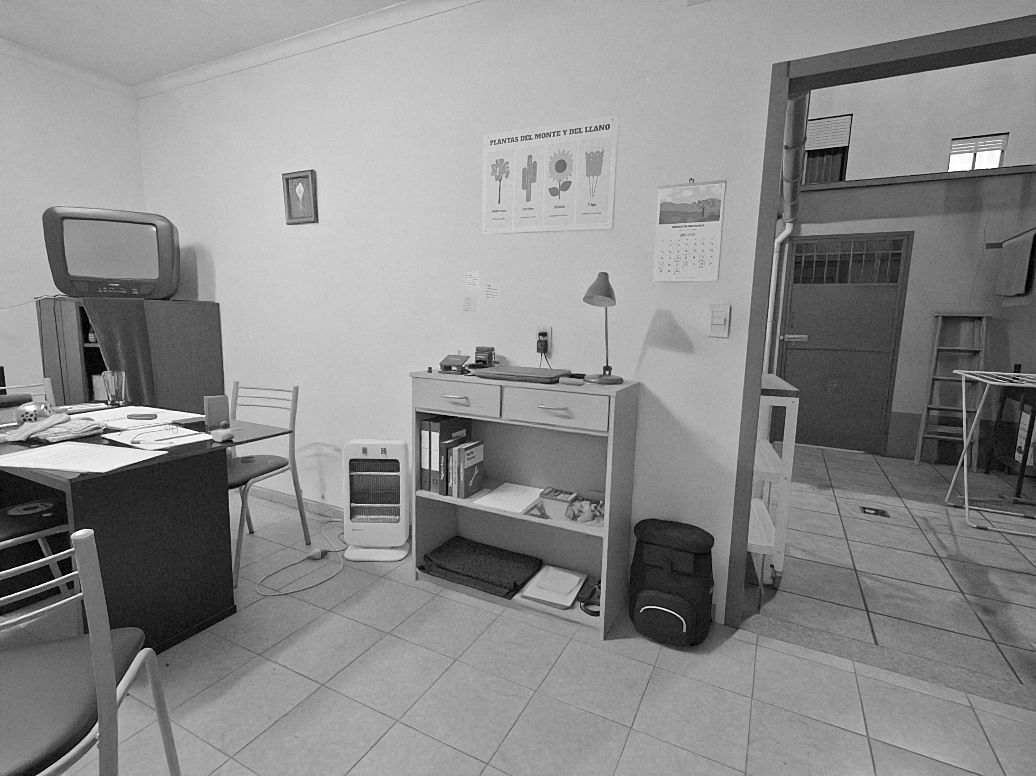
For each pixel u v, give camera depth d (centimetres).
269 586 226.9
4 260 293.7
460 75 233.4
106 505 163.6
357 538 254.5
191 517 187.7
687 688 170.7
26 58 295.0
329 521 297.0
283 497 321.0
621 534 205.8
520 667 178.6
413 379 221.7
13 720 94.1
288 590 224.0
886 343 465.5
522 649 188.2
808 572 251.7
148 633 178.2
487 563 237.4
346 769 137.9
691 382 202.2
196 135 320.9
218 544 197.8
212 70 305.3
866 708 164.6
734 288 191.5
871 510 338.0
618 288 211.2
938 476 417.2
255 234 306.8
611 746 147.1
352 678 171.5
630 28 198.2
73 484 155.5
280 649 185.3
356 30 255.5
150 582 177.2
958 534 303.0
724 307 193.0
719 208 190.5
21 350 303.2
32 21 264.1
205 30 266.1
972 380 428.8
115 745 93.6
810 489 376.1
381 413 277.4
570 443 226.7
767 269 185.2
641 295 207.3
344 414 290.1
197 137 320.7
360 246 271.2
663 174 198.4
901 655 191.3
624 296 210.5
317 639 191.3
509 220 229.9
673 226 198.5
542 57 215.2
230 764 138.8
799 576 247.6
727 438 198.4
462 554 244.0
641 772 139.1
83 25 265.9
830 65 170.5
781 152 179.3
